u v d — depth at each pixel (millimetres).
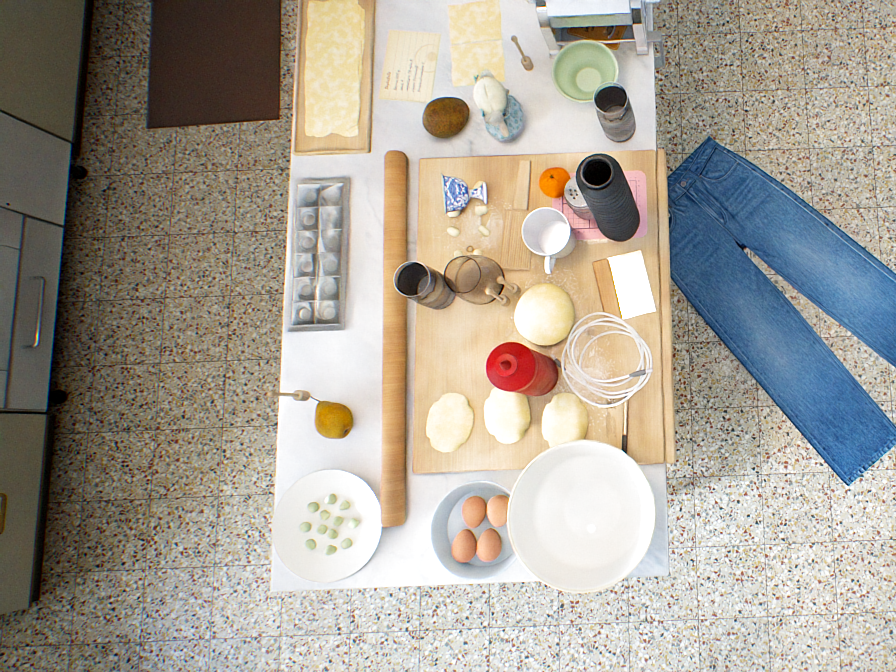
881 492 2173
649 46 1483
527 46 1483
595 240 1403
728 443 2195
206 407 2215
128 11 2405
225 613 2128
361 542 1334
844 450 2185
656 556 1337
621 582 2137
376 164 1448
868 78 2364
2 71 2010
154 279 2274
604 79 1453
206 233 2295
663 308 1384
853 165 2321
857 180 2314
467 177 1422
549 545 1299
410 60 1478
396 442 1331
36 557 2053
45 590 2139
